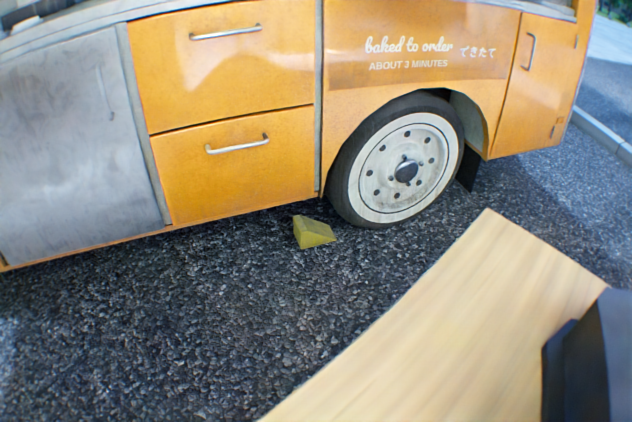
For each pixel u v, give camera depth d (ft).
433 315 0.756
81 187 2.608
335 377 0.657
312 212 4.878
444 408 0.594
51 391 2.819
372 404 0.612
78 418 2.660
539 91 3.658
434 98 3.569
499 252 0.888
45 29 1.858
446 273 0.843
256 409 2.925
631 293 0.542
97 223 2.864
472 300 0.780
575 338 0.590
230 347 3.404
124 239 3.138
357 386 0.641
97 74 2.039
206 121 2.690
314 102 2.901
